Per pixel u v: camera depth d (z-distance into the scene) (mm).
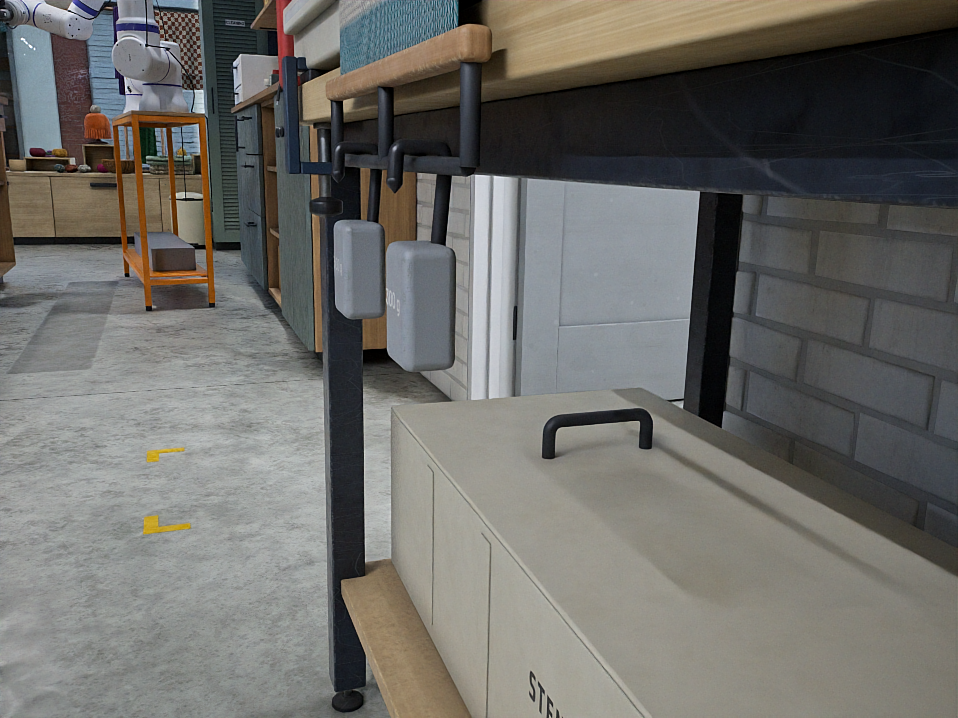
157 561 1450
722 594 596
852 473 1001
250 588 1365
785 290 1088
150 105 3599
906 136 209
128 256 4473
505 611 674
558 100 387
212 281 3790
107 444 2019
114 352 2932
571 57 290
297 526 1594
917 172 207
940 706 480
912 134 207
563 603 579
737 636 544
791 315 1080
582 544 667
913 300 908
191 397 2415
